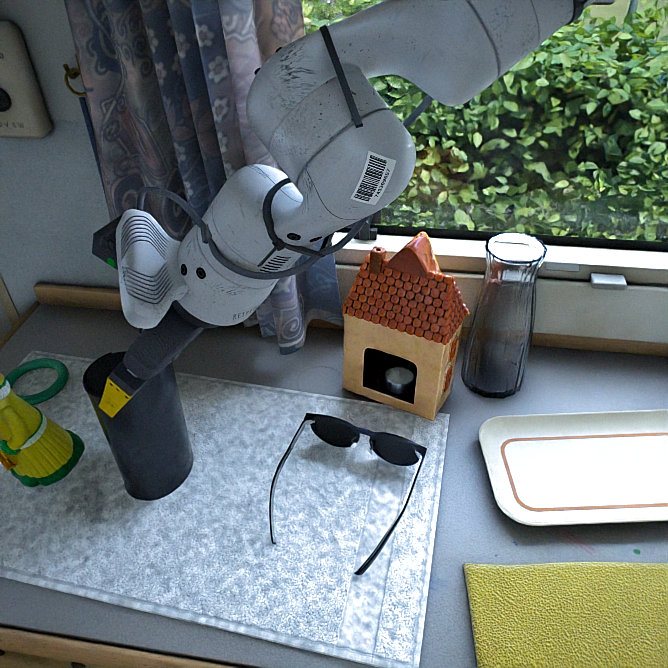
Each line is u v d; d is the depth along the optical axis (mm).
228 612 572
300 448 720
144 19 576
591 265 753
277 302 735
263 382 813
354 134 319
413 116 389
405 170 333
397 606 572
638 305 767
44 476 676
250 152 617
